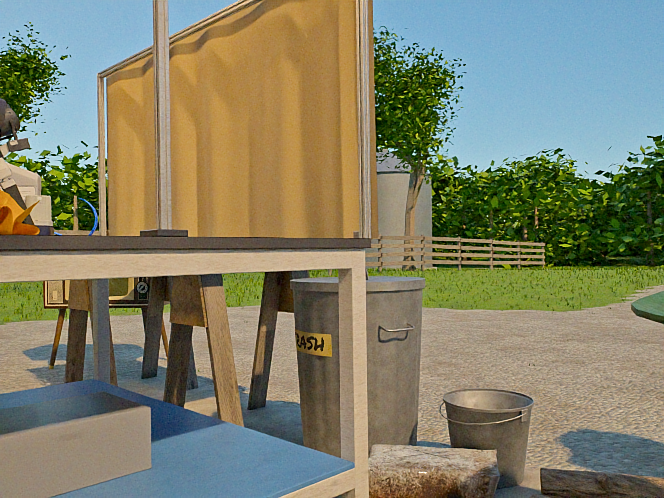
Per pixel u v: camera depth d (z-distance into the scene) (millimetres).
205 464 1322
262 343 2640
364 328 1346
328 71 1468
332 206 1458
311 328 1923
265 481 1218
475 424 1722
